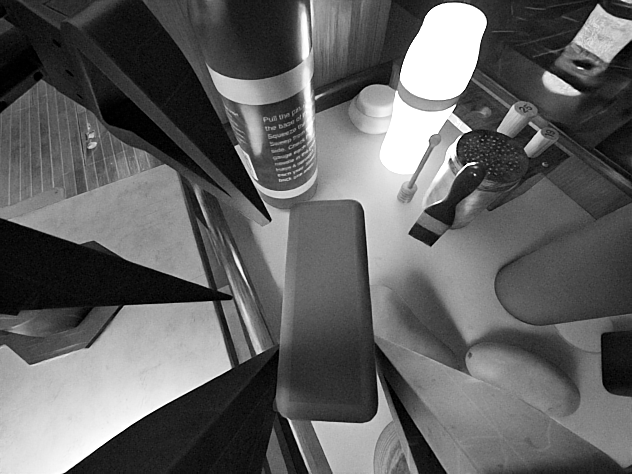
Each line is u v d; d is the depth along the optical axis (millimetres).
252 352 899
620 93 372
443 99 258
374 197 353
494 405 52
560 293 211
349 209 114
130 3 67
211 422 57
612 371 243
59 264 59
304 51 184
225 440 61
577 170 319
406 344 223
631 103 362
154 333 431
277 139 231
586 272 187
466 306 286
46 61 79
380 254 316
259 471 78
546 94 377
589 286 189
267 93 191
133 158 1614
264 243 329
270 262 318
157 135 98
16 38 79
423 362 75
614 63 336
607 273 175
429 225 282
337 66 404
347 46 385
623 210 173
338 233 110
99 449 50
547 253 224
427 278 301
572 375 253
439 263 308
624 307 181
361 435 239
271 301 297
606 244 174
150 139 96
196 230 544
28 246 55
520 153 250
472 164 200
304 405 84
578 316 217
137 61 69
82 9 63
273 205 337
